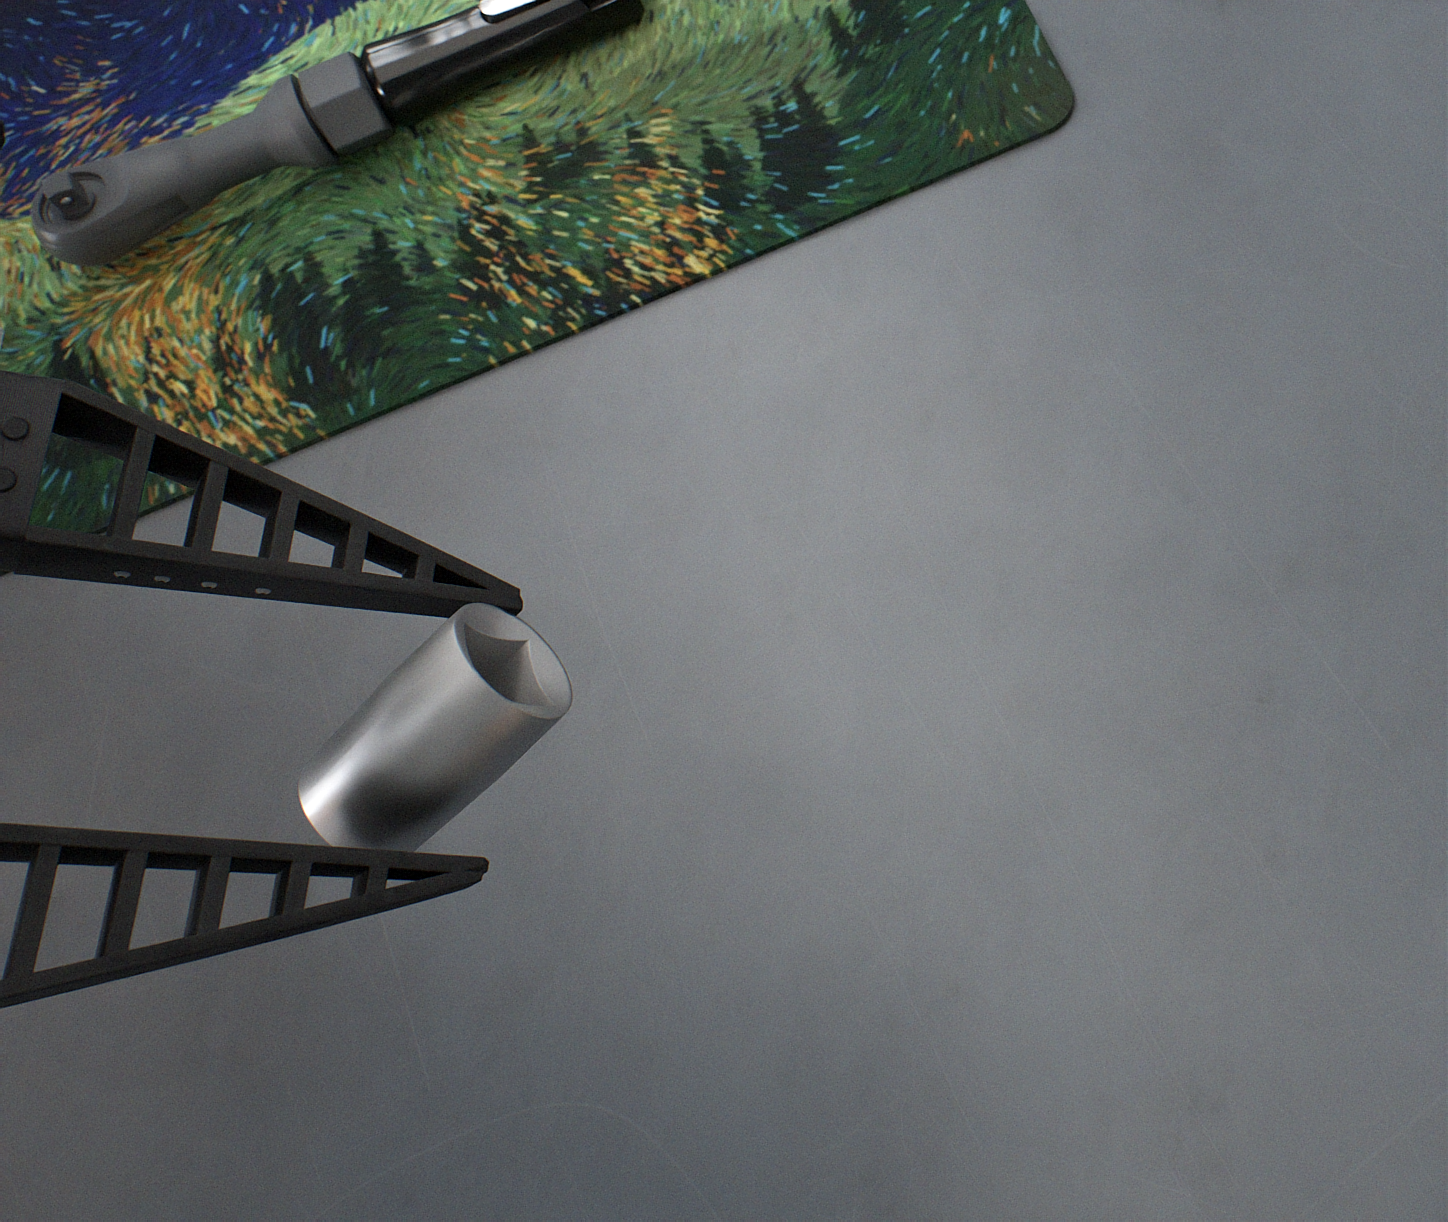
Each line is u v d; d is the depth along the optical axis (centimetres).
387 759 38.1
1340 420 70.6
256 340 76.9
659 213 78.2
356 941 64.2
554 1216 59.1
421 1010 62.8
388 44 79.6
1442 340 72.0
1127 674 66.4
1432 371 71.3
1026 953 61.8
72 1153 61.5
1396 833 62.6
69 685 70.2
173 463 38.8
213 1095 62.0
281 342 76.8
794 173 78.6
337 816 38.3
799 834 64.6
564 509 71.9
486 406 74.6
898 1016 61.2
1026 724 65.8
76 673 70.4
